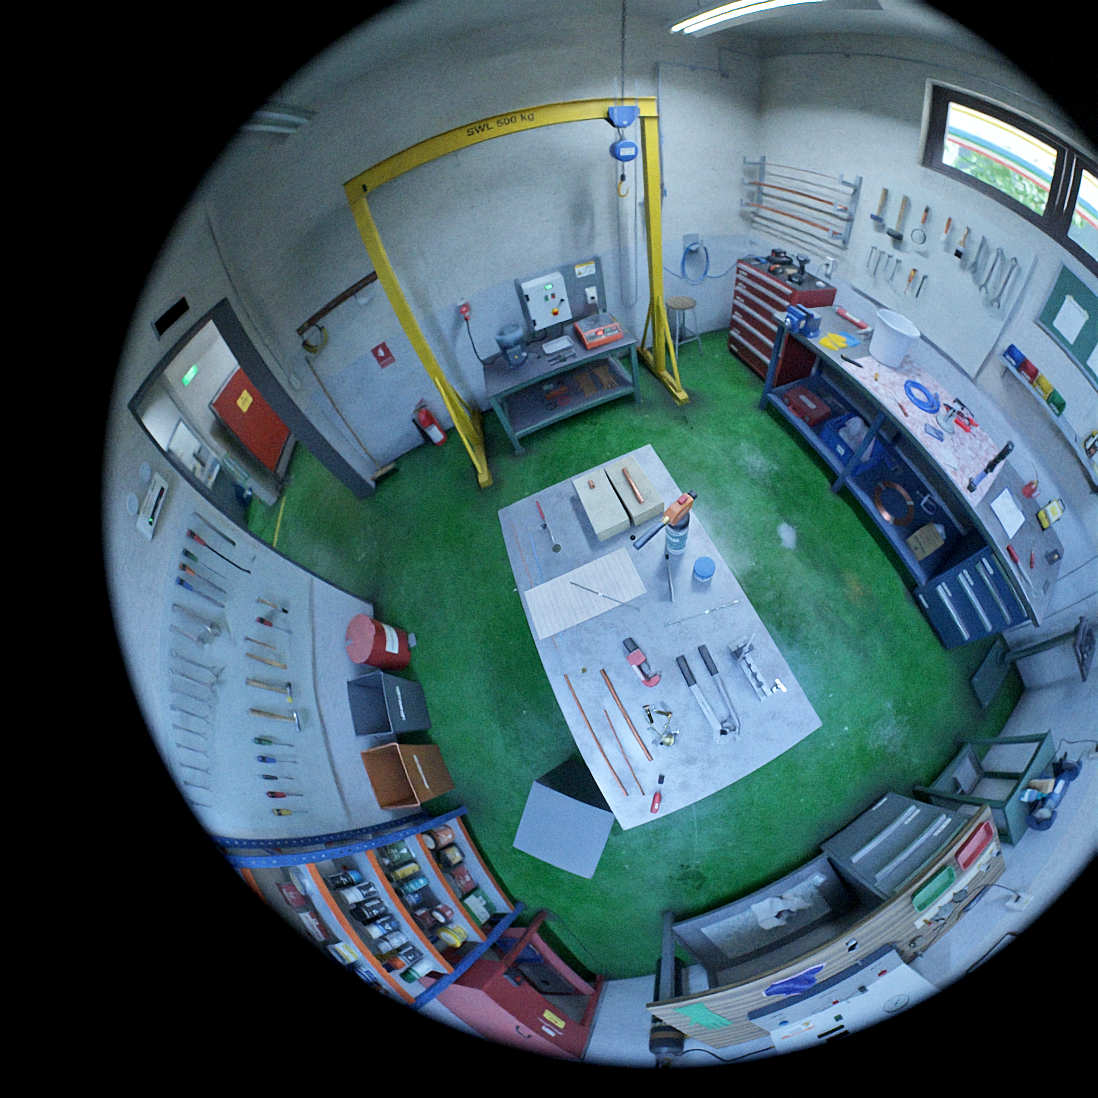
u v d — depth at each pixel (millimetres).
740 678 828
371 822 629
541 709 1485
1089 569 666
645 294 2569
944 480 1234
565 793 908
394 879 354
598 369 2613
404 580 1867
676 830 1118
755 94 1121
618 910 796
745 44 641
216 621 357
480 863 830
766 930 569
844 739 1308
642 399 2660
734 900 816
